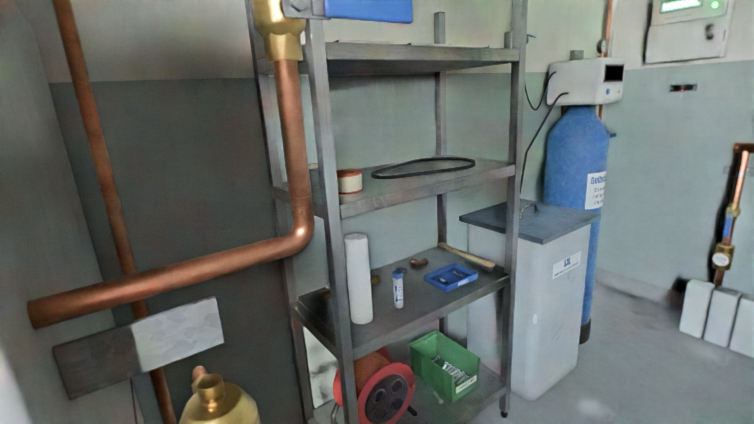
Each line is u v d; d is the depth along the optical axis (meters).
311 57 0.763
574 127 1.645
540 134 1.892
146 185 0.957
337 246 0.878
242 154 1.079
